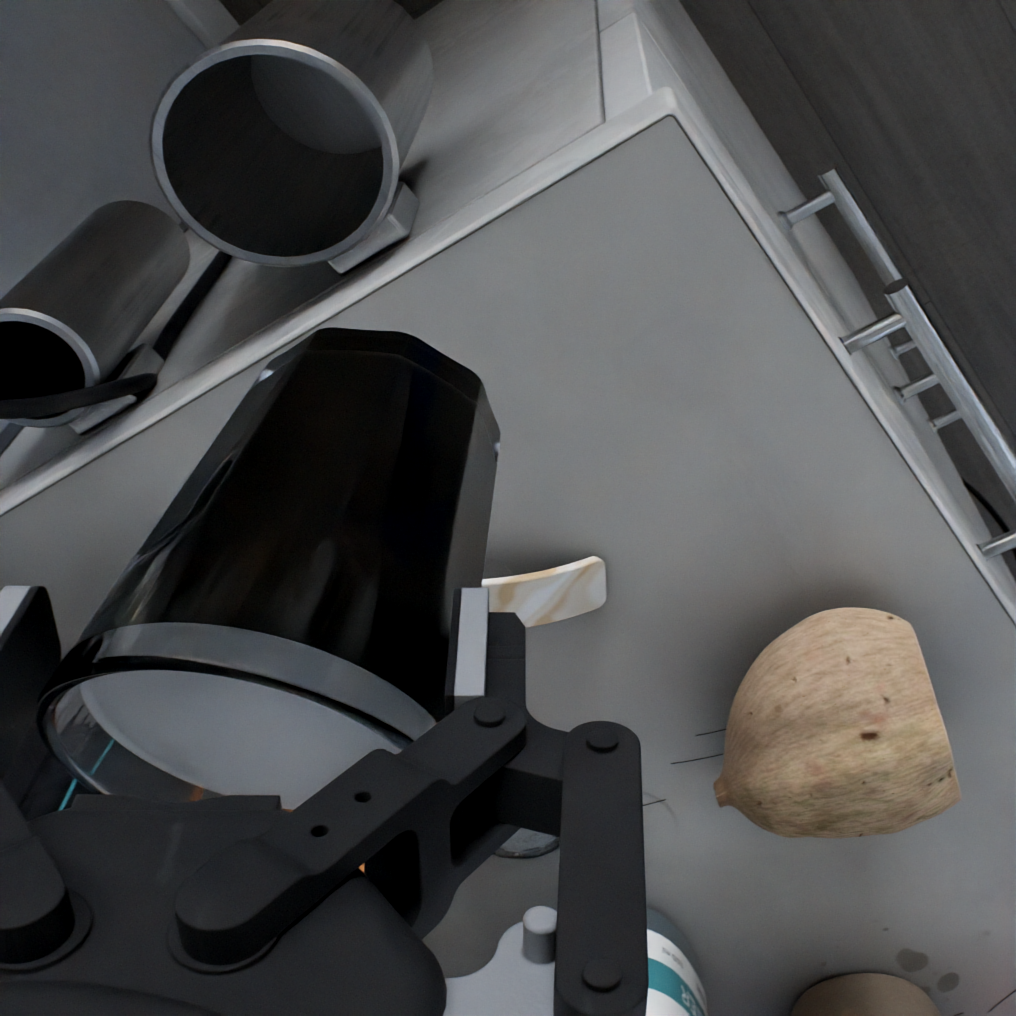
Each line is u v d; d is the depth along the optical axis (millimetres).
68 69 887
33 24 878
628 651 504
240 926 167
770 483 458
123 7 1022
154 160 418
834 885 574
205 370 466
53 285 475
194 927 167
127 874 185
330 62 398
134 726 276
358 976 170
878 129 1225
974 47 1180
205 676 254
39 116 820
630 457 455
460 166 494
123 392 469
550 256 414
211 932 167
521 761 212
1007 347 1345
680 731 527
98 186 837
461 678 225
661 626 497
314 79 529
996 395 1377
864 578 480
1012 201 1258
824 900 580
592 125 423
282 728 266
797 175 1254
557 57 560
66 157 822
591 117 433
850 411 441
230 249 434
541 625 499
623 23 546
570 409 445
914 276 1306
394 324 430
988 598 482
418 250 424
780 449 450
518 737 212
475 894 588
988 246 1285
